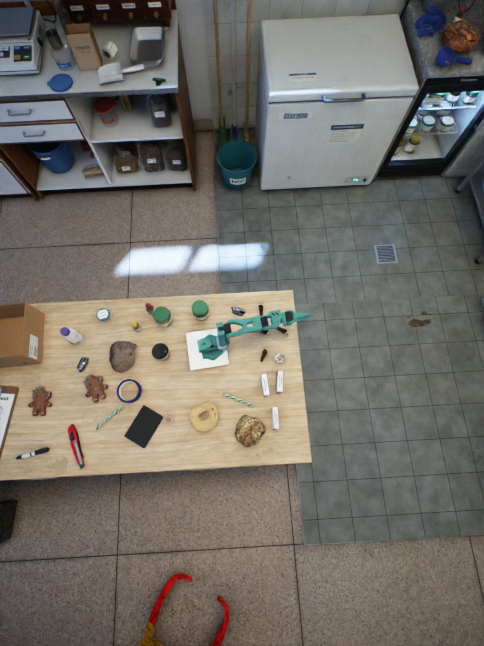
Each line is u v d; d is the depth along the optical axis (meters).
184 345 1.548
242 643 1.926
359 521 2.096
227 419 1.452
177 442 1.427
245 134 2.857
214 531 2.090
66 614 1.971
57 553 2.062
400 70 2.032
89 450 1.420
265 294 1.618
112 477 2.183
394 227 2.696
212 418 1.416
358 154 2.454
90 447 1.423
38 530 2.098
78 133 2.223
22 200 2.800
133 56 1.984
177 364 1.523
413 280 2.563
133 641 1.932
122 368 1.477
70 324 1.581
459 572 2.018
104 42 2.058
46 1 2.065
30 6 1.992
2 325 1.578
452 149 2.586
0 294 2.558
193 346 1.533
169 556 2.053
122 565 2.041
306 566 2.033
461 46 1.966
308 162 2.500
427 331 2.446
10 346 1.548
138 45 2.045
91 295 2.551
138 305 1.606
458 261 2.606
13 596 1.999
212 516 2.114
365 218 2.722
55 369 1.520
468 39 1.960
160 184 2.780
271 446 1.419
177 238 2.686
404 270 2.587
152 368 1.518
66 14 1.871
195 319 1.584
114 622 1.958
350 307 2.504
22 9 1.974
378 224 2.705
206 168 2.880
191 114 2.797
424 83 2.062
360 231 2.688
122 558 2.051
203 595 1.994
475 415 2.274
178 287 2.564
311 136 2.283
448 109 2.496
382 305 2.506
